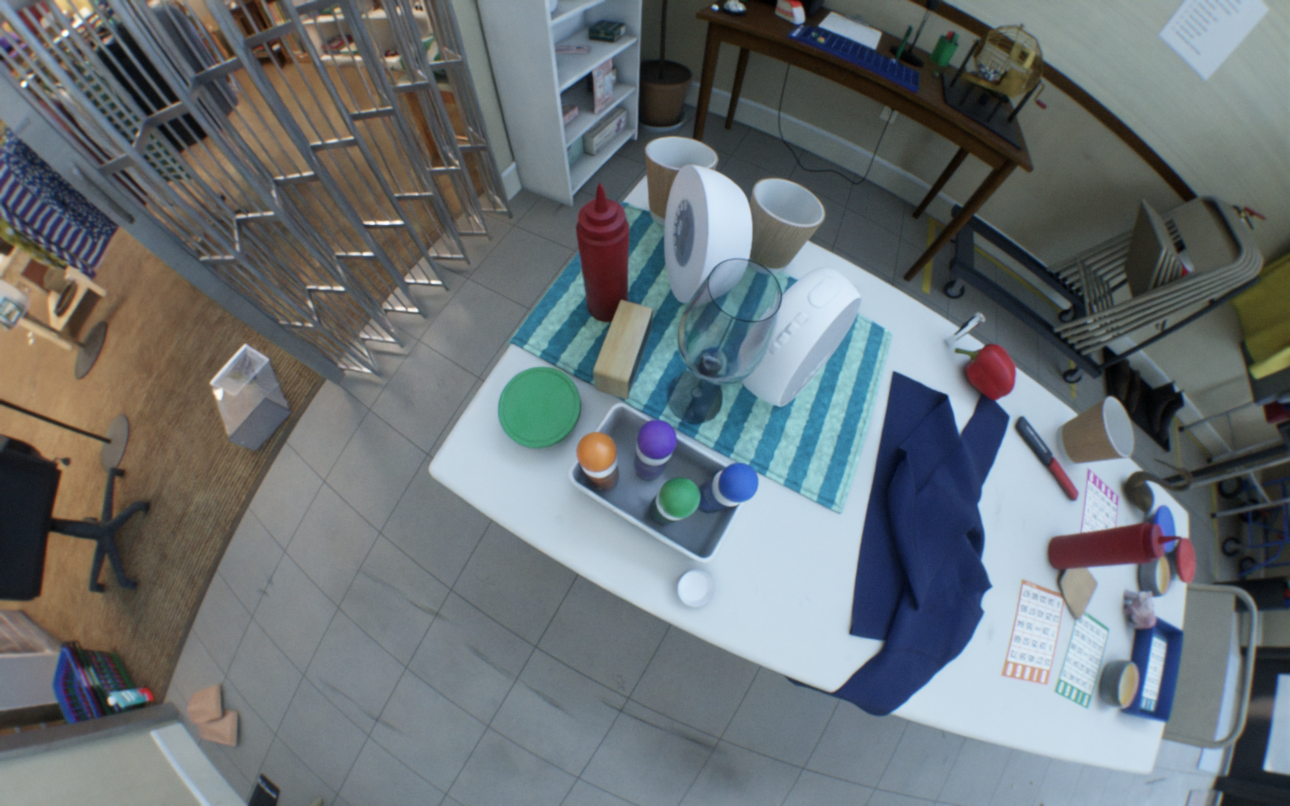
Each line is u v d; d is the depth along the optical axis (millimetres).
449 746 859
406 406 1247
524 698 936
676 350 515
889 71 890
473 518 1126
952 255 1595
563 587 1064
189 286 1451
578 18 1250
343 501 1118
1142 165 790
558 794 823
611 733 906
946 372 521
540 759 865
